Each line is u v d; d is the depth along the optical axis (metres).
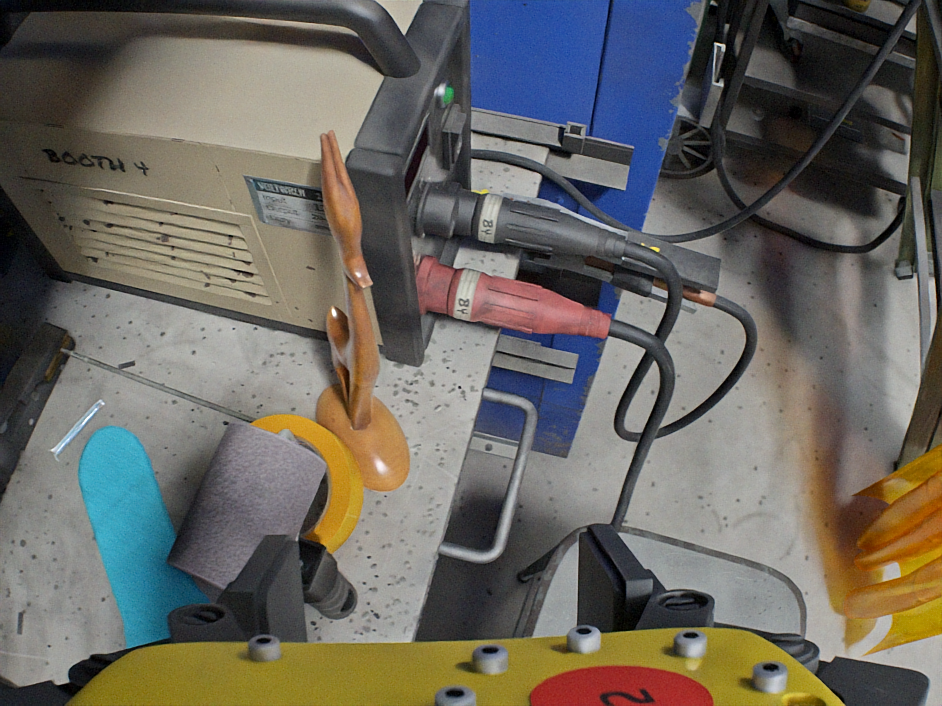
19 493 0.594
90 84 0.455
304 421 0.565
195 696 0.083
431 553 0.574
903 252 1.651
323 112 0.432
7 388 0.587
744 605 0.835
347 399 0.559
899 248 1.638
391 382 0.633
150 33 0.474
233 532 0.310
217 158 0.437
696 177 1.849
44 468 0.604
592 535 0.171
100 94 0.450
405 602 0.558
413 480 0.598
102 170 0.479
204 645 0.103
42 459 0.607
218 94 0.443
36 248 0.616
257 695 0.084
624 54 0.625
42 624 0.546
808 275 1.726
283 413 0.623
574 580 0.855
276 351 0.647
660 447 1.556
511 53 0.666
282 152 0.420
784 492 1.506
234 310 0.630
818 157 1.670
